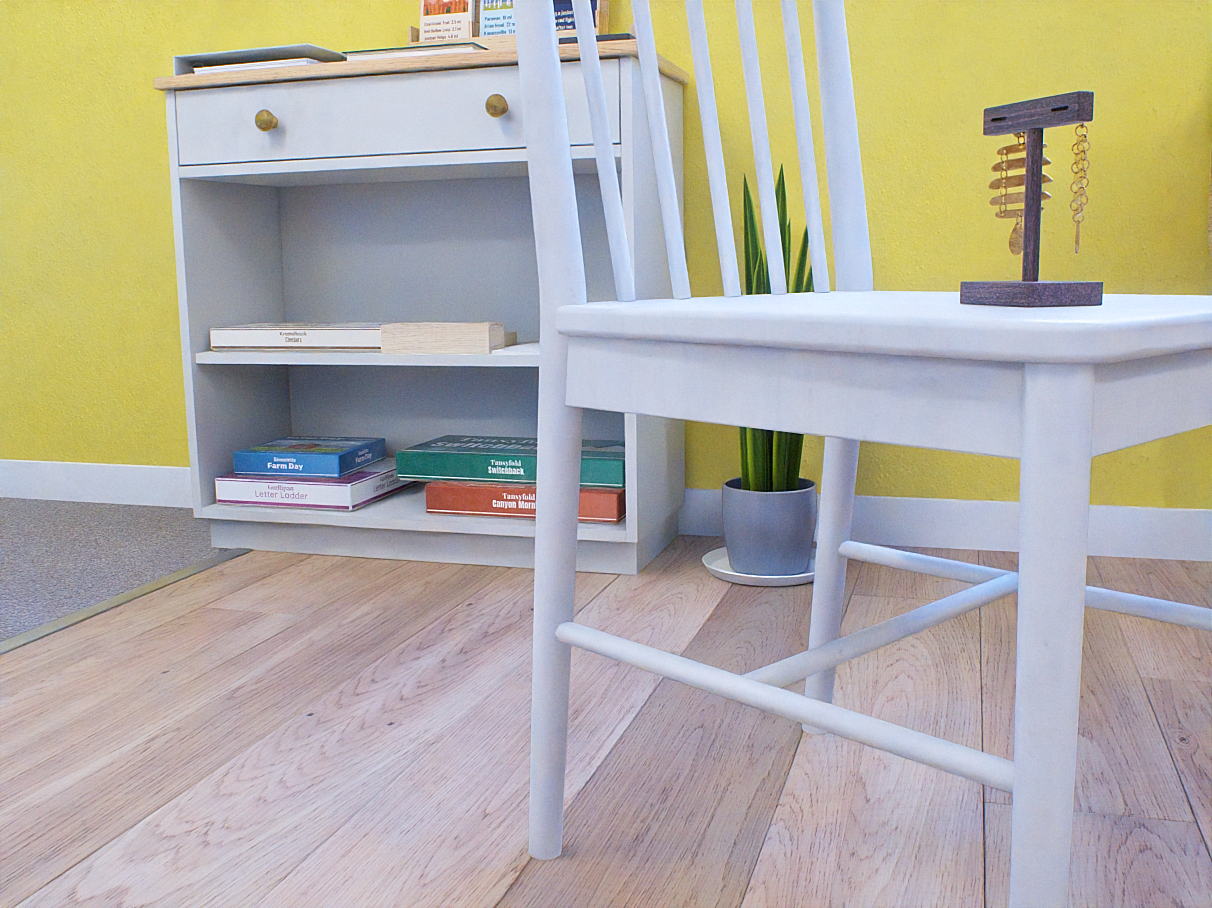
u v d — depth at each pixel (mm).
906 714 1274
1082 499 599
